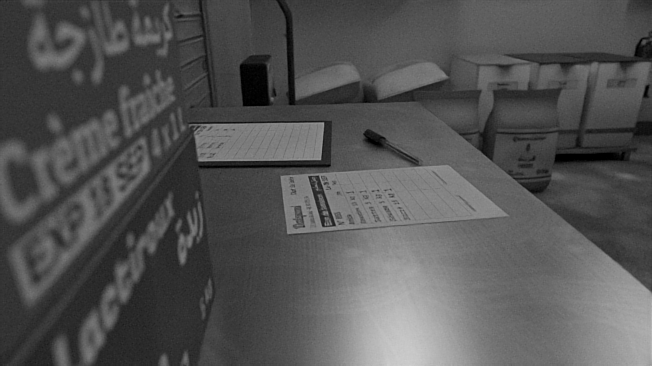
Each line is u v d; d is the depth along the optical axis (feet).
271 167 1.831
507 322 0.916
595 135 10.005
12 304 0.311
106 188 0.470
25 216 0.330
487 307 0.962
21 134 0.330
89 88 0.441
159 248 0.634
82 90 0.427
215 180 1.704
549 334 0.880
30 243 0.335
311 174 1.738
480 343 0.860
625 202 8.098
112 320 0.468
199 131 2.348
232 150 2.023
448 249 1.192
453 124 8.035
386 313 0.950
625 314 0.932
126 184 0.525
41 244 0.349
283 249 1.209
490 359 0.821
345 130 2.355
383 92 8.986
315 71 9.285
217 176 1.745
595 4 10.788
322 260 1.153
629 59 9.520
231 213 1.427
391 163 1.850
